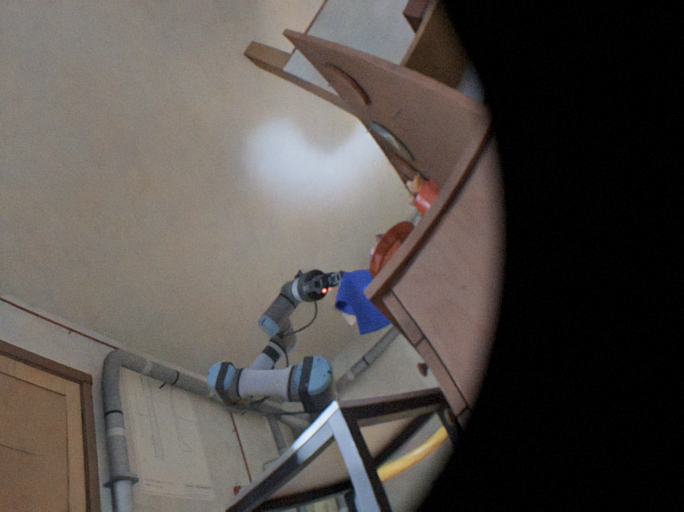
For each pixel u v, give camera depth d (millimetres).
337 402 537
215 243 2290
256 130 1922
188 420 2411
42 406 1985
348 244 2262
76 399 2120
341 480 745
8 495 1495
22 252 2357
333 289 2465
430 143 556
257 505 672
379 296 423
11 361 2109
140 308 2555
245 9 1601
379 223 2164
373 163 1947
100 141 2006
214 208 2172
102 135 1989
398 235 464
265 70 1673
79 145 2021
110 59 1791
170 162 2046
